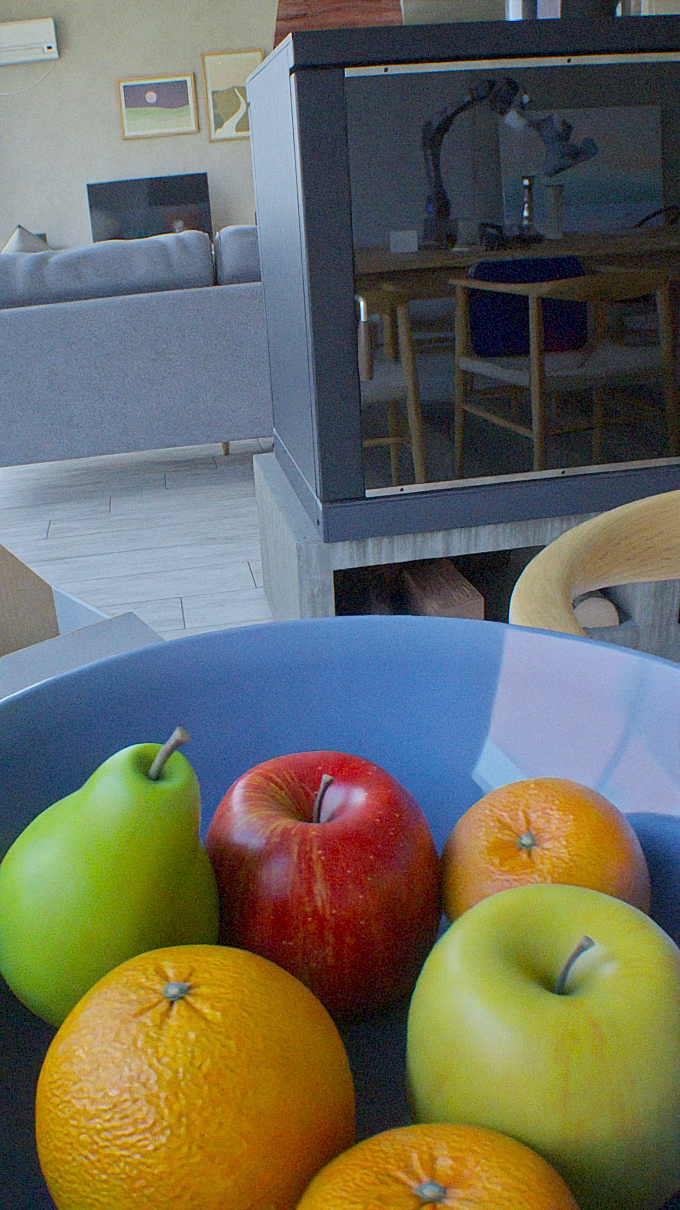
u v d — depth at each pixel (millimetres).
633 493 1869
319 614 1919
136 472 3832
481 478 1830
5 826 319
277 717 368
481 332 1736
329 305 1687
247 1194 188
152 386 3368
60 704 343
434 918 284
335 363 1725
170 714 360
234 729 365
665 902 292
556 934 231
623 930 224
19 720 333
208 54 7487
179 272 3311
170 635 2409
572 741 334
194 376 3369
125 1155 189
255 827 277
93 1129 194
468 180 1636
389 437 1792
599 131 1624
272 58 1725
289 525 1959
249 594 2604
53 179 7760
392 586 2291
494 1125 200
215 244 3349
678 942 282
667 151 1646
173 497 3477
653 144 1640
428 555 1896
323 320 1695
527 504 1855
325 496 1814
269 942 268
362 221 1646
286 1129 194
